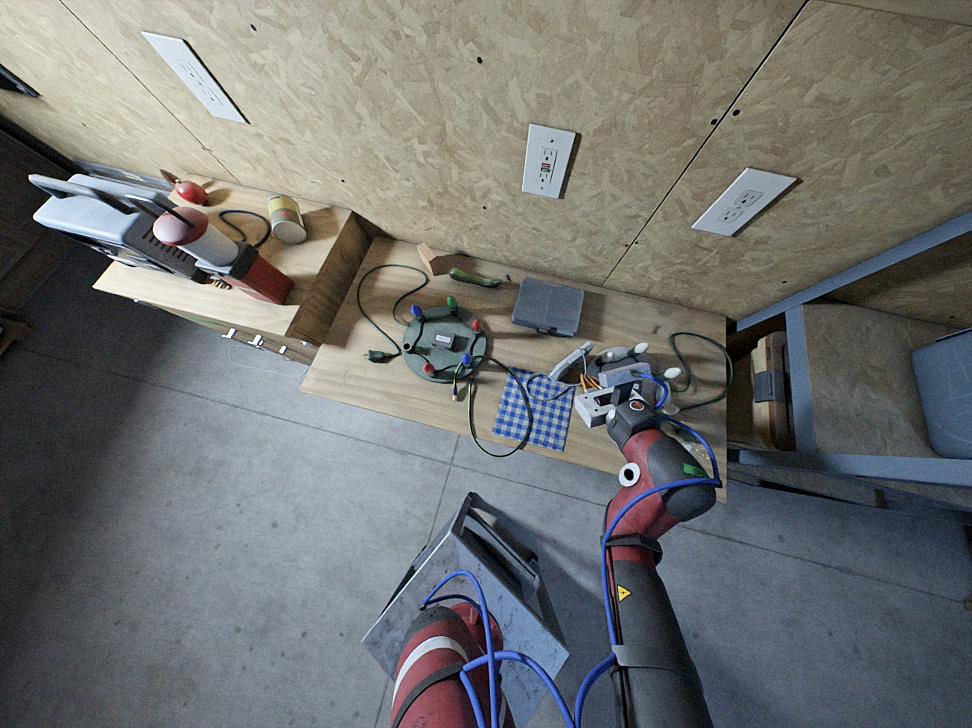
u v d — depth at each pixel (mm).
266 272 629
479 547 1030
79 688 1086
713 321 818
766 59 338
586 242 691
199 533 1259
